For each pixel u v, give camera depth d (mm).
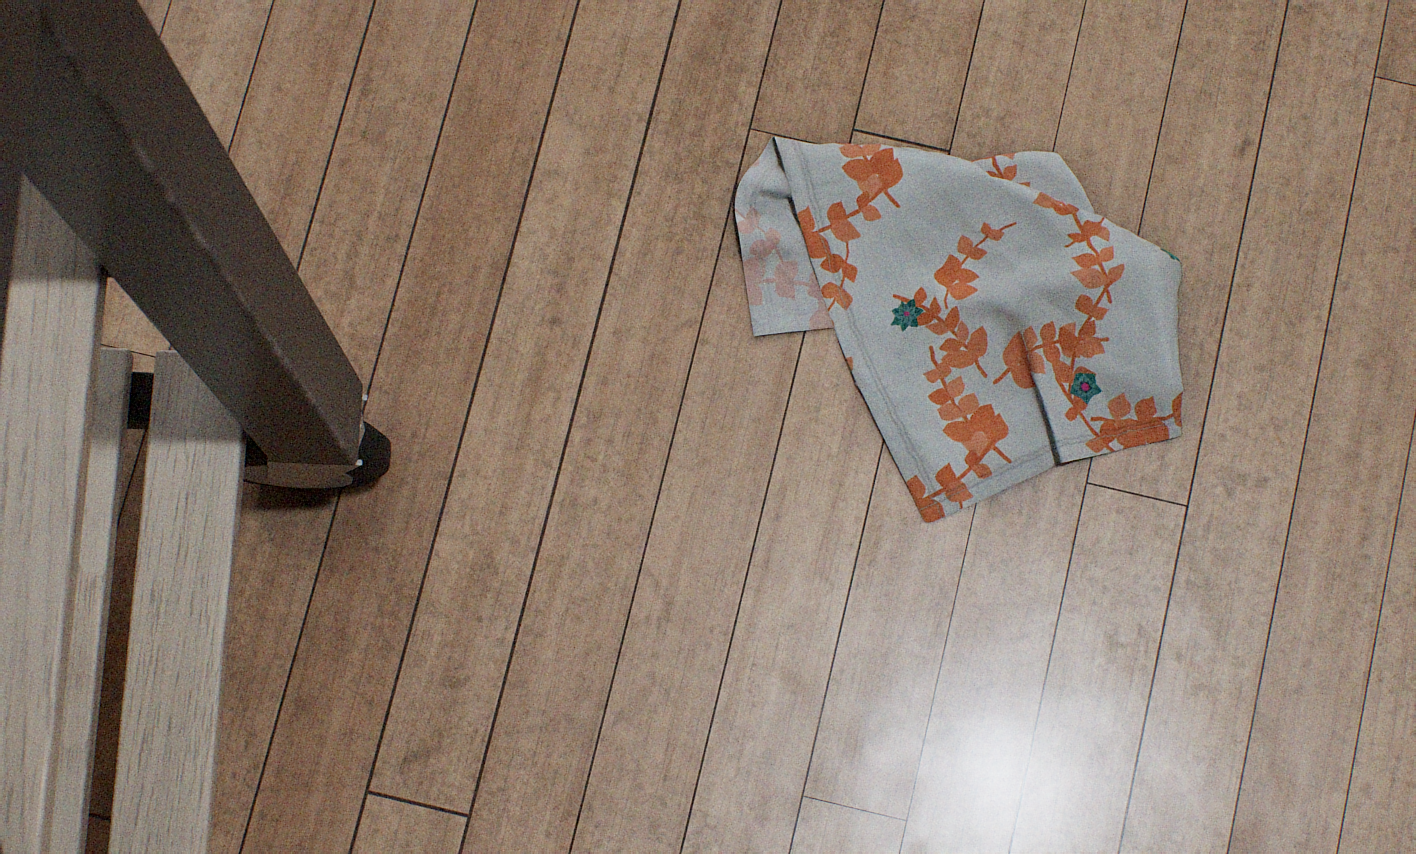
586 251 1348
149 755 1105
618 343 1337
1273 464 1326
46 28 629
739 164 1361
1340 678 1301
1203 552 1315
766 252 1343
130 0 707
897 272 1343
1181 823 1283
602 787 1284
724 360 1336
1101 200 1358
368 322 1338
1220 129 1368
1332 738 1294
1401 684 1300
